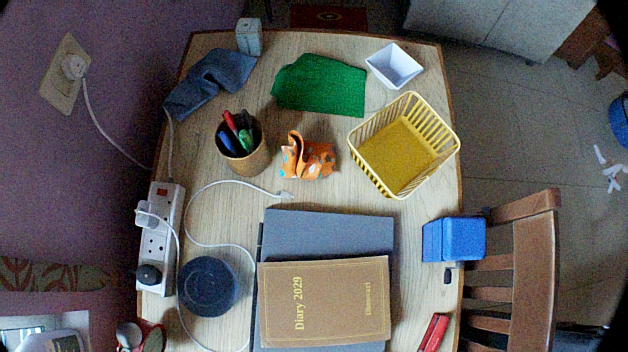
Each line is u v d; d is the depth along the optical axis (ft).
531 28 3.624
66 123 1.249
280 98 1.921
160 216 1.637
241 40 1.894
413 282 1.623
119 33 1.593
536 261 1.165
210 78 1.965
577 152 4.221
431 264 1.650
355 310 1.469
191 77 1.953
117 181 1.820
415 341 1.517
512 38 4.016
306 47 2.090
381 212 1.746
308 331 1.440
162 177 1.821
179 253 1.684
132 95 1.911
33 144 1.008
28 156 0.979
